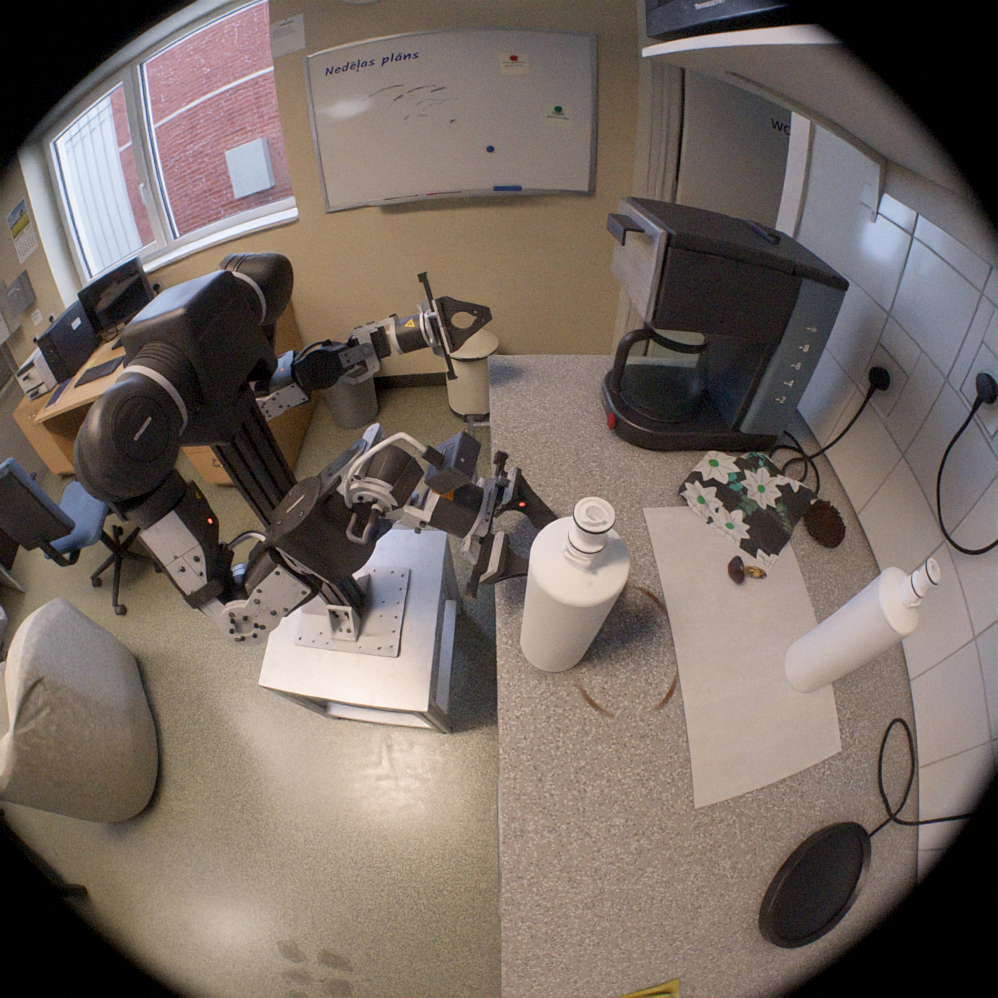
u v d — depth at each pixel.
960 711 0.188
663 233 0.350
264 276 0.434
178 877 0.706
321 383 0.615
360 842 0.936
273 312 0.479
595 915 0.247
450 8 0.661
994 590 0.179
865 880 0.148
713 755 0.341
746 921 0.194
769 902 0.194
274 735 1.142
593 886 0.271
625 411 0.602
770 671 0.388
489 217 1.472
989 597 0.187
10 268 0.922
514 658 0.432
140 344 0.312
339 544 0.393
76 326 1.319
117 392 0.250
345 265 1.616
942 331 0.249
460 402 1.928
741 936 0.180
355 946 0.672
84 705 0.712
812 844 0.225
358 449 0.377
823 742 0.317
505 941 0.234
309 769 1.079
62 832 0.595
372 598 0.940
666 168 1.105
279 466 0.561
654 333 0.511
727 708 0.371
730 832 0.282
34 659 0.561
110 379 1.256
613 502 0.551
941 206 0.151
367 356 0.603
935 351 0.276
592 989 0.175
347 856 0.901
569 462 0.597
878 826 0.206
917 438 0.350
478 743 1.145
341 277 1.662
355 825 0.972
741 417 0.549
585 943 0.224
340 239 1.512
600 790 0.338
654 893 0.254
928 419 0.320
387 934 0.720
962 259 0.157
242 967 0.489
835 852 0.205
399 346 0.608
